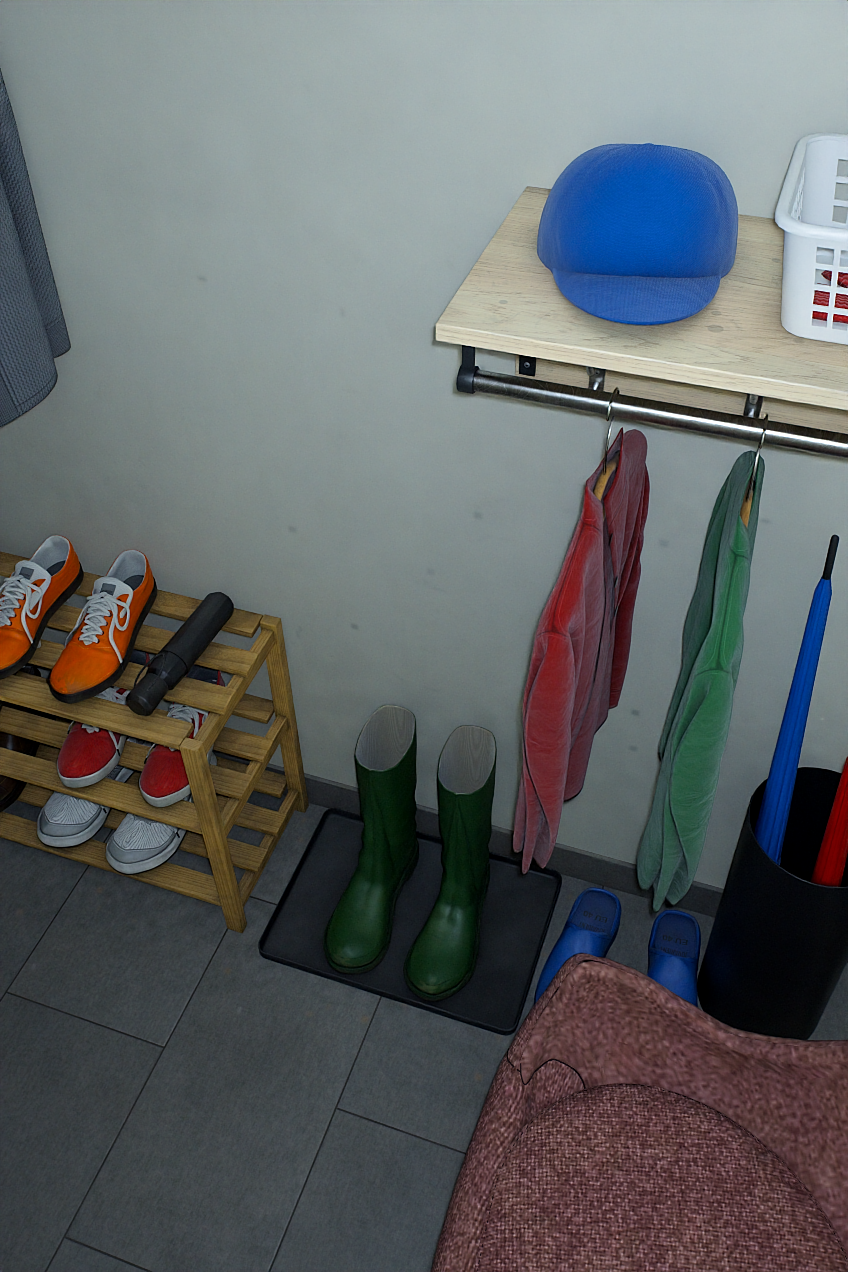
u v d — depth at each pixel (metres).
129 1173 1.730
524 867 1.398
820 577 1.458
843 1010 1.892
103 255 1.495
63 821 2.023
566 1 1.103
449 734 1.931
